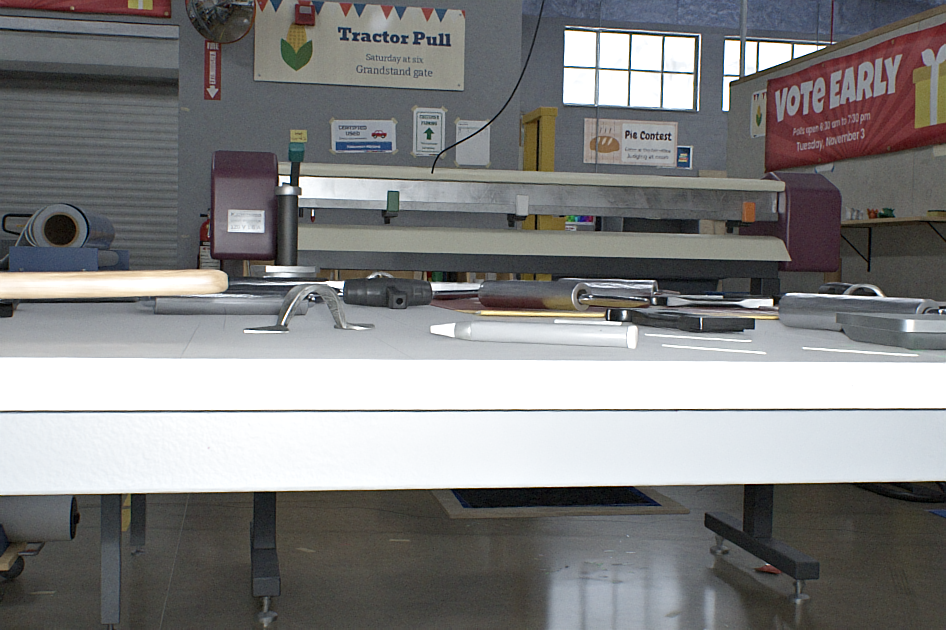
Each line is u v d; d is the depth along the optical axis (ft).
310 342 2.244
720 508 14.931
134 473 1.925
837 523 14.197
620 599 10.768
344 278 24.717
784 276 24.612
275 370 1.859
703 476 2.111
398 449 2.005
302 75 24.374
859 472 2.167
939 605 10.799
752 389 2.011
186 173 24.072
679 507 9.802
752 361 2.015
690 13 45.156
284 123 24.392
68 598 10.431
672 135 45.139
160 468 1.932
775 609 10.558
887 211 19.576
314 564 11.769
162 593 10.647
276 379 1.860
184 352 1.948
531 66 44.026
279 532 13.109
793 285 24.207
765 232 11.484
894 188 20.509
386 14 24.637
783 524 14.076
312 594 10.716
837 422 2.154
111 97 41.227
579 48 44.742
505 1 25.137
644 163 44.983
